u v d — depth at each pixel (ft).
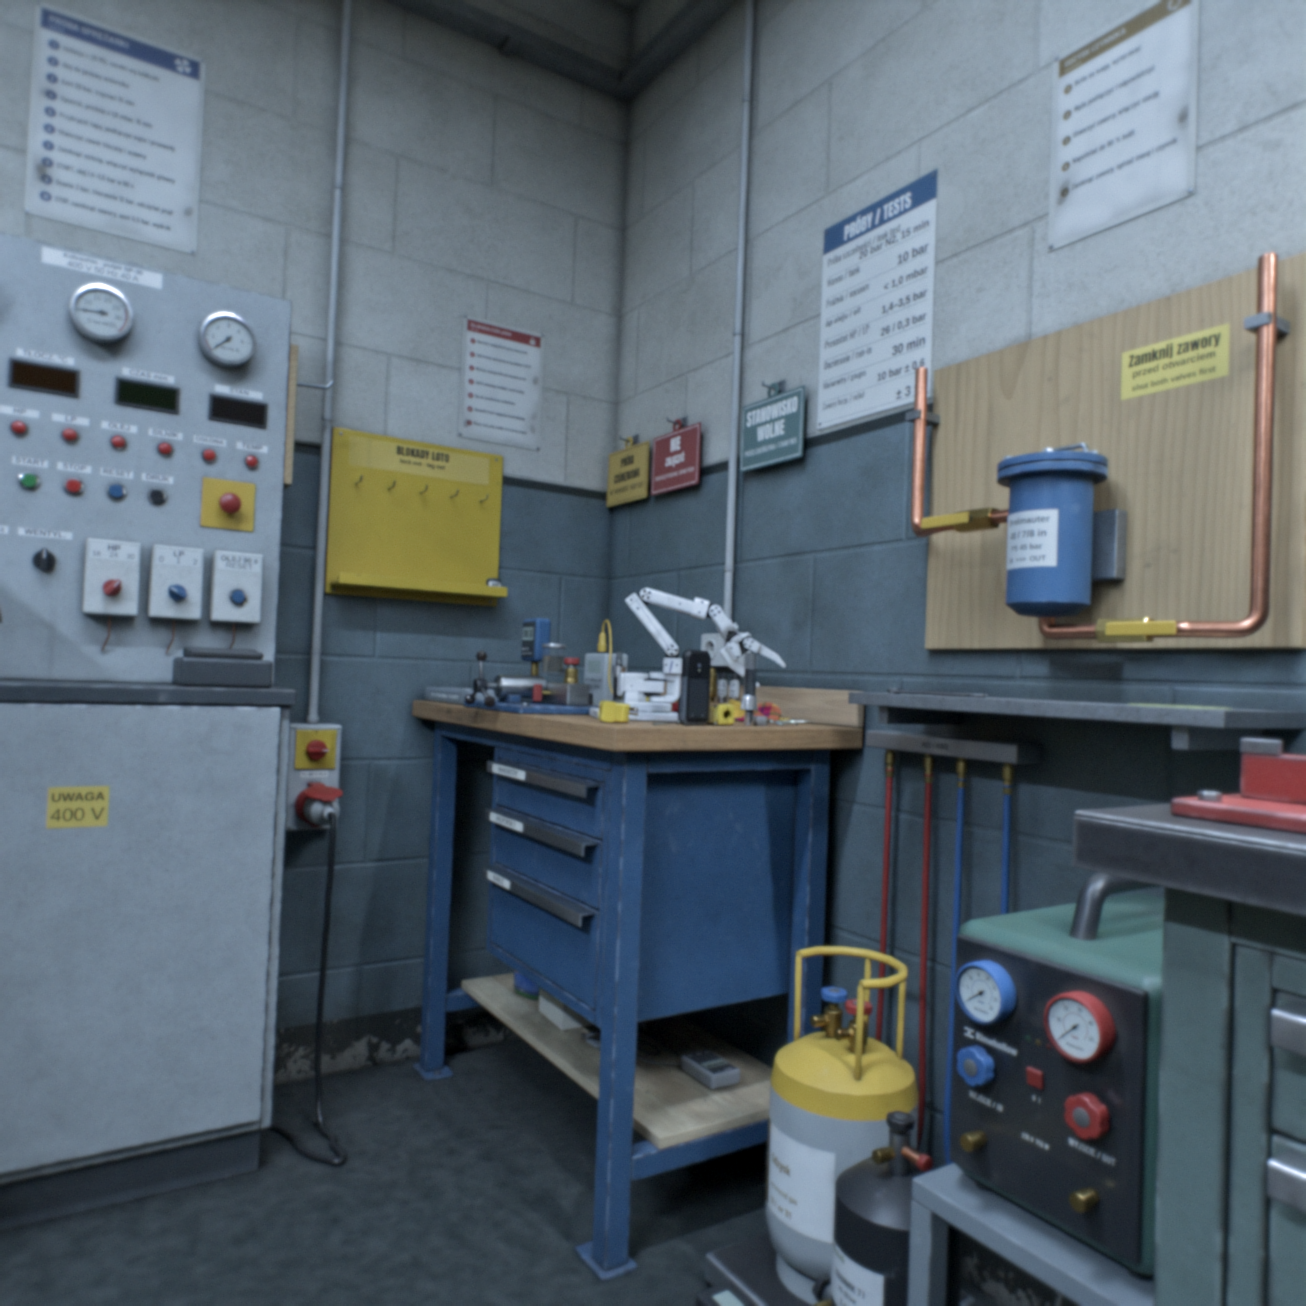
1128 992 2.945
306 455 7.305
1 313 5.662
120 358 5.999
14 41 6.291
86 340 5.898
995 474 5.136
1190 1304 2.061
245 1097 5.794
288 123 7.231
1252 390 4.045
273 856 5.947
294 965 7.261
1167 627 3.927
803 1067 4.744
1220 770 4.139
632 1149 5.246
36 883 5.212
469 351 8.017
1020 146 5.166
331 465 7.387
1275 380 3.970
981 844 5.171
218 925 5.711
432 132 7.847
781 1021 6.480
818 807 5.884
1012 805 5.017
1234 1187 2.003
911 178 5.829
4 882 5.133
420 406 7.795
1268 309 3.850
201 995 5.660
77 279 5.872
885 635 5.837
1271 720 3.707
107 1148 5.397
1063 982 3.132
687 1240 5.406
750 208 7.202
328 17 7.392
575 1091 7.274
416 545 7.752
